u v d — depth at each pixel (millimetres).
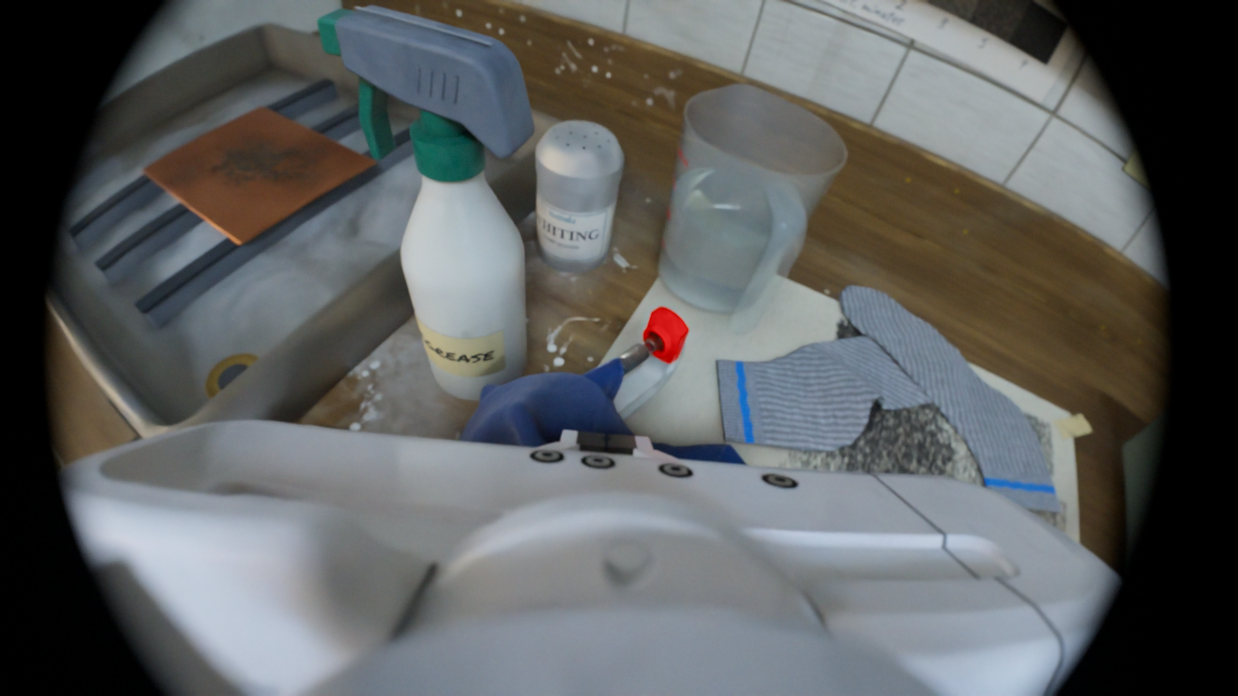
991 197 466
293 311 365
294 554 50
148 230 370
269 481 85
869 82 474
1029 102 407
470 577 59
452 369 308
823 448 347
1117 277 437
